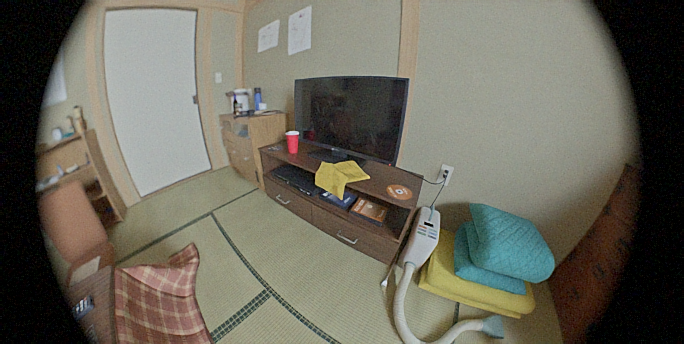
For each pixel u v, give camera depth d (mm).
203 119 1390
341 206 854
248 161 1265
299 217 1128
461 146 690
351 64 871
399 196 620
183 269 500
